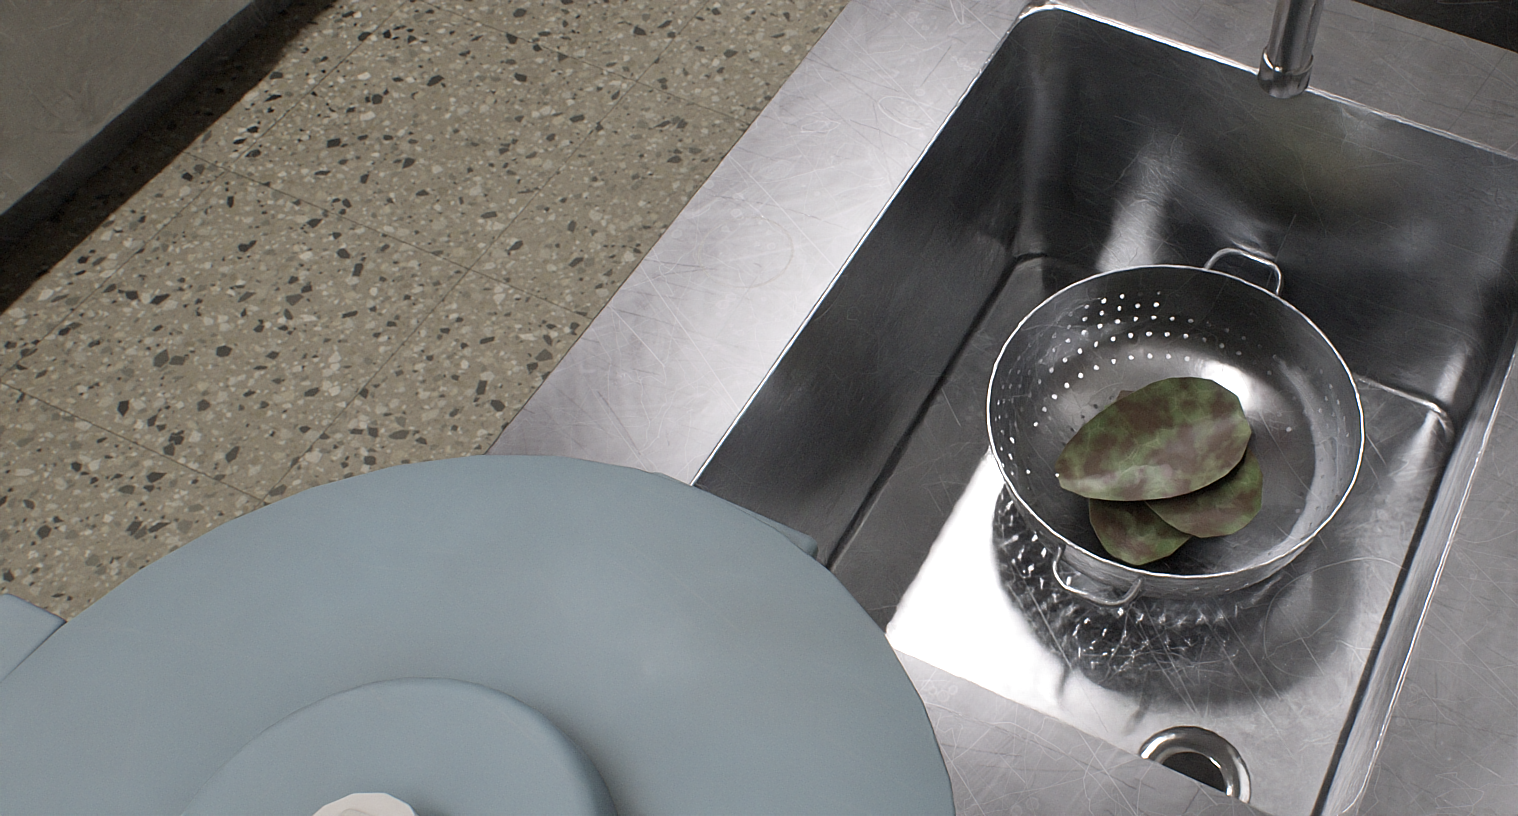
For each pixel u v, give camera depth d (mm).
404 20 2339
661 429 889
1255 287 1198
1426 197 1097
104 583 1792
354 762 490
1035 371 1213
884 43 1079
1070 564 1106
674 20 2361
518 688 534
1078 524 1175
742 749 526
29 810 508
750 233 976
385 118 2223
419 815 480
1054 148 1224
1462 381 1219
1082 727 1092
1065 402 1229
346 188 2145
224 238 2087
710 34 2347
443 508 578
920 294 1122
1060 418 1223
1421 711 806
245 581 558
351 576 559
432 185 2154
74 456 1886
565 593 558
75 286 2032
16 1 1834
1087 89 1161
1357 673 1123
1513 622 838
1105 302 1222
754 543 582
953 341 1246
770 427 947
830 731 533
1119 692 1108
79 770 516
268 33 2312
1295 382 1217
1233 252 1220
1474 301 1155
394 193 2143
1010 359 1171
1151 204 1228
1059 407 1226
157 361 1969
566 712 530
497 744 495
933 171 1050
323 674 536
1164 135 1163
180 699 530
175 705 529
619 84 2279
